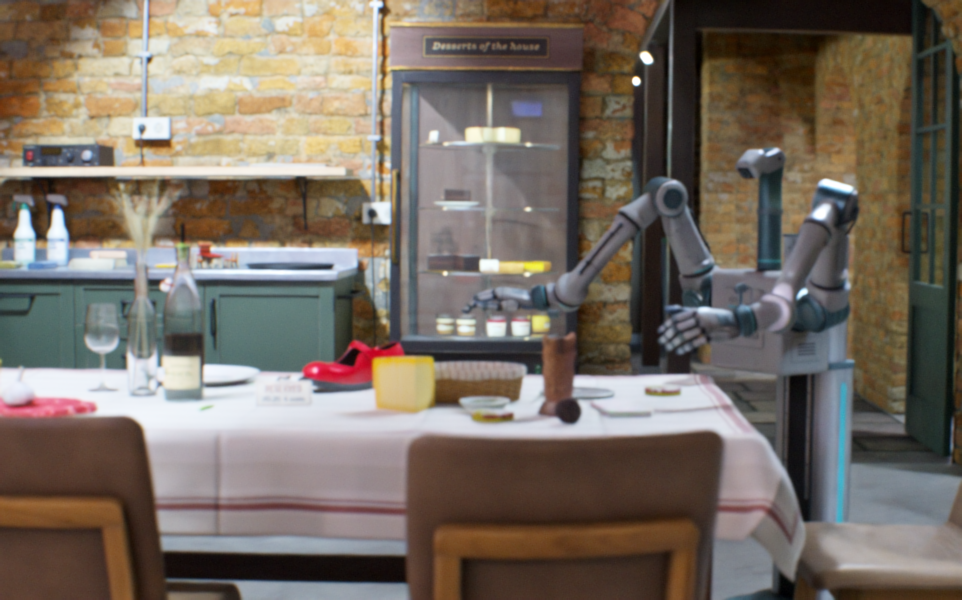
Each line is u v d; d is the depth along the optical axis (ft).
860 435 24.017
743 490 7.991
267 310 17.383
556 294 11.336
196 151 18.901
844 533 9.905
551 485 6.241
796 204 34.998
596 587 6.498
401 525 7.937
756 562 15.175
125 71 18.751
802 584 10.051
